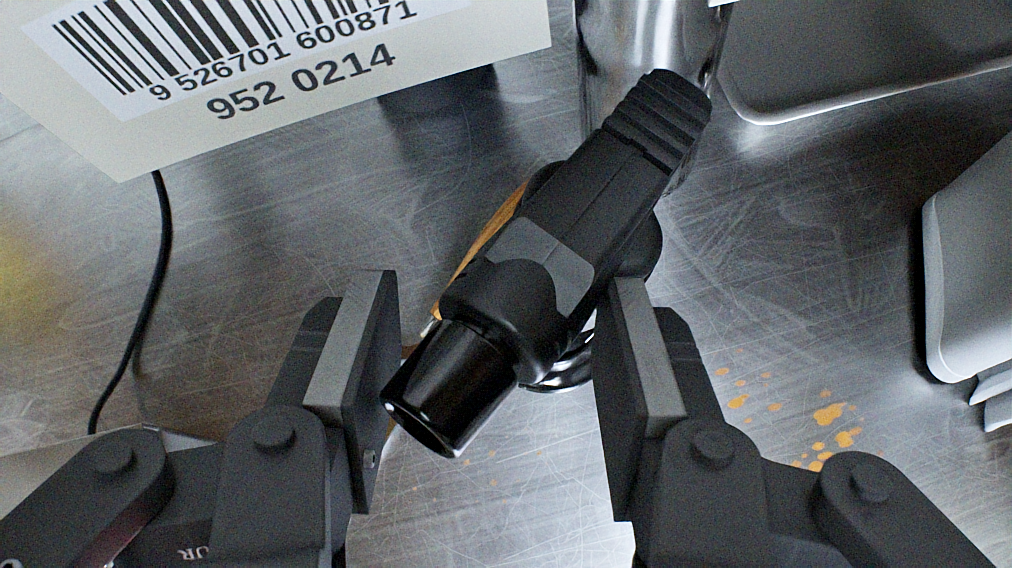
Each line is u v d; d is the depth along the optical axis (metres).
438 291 0.336
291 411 0.078
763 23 0.365
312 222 0.362
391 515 0.298
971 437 0.269
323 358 0.088
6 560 0.054
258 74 0.090
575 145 0.355
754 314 0.307
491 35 0.095
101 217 0.388
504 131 0.365
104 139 0.093
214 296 0.354
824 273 0.309
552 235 0.099
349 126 0.382
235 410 0.328
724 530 0.064
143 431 0.073
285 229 0.363
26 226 0.398
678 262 0.322
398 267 0.344
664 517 0.065
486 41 0.096
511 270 0.099
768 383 0.295
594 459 0.294
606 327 0.106
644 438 0.082
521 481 0.296
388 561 0.291
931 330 0.277
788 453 0.282
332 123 0.385
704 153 0.342
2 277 0.386
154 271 0.362
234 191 0.378
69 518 0.061
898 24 0.353
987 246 0.248
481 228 0.345
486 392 0.095
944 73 0.321
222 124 0.098
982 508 0.257
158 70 0.084
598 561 0.278
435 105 0.363
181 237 0.372
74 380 0.349
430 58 0.097
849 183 0.323
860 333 0.296
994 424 0.258
